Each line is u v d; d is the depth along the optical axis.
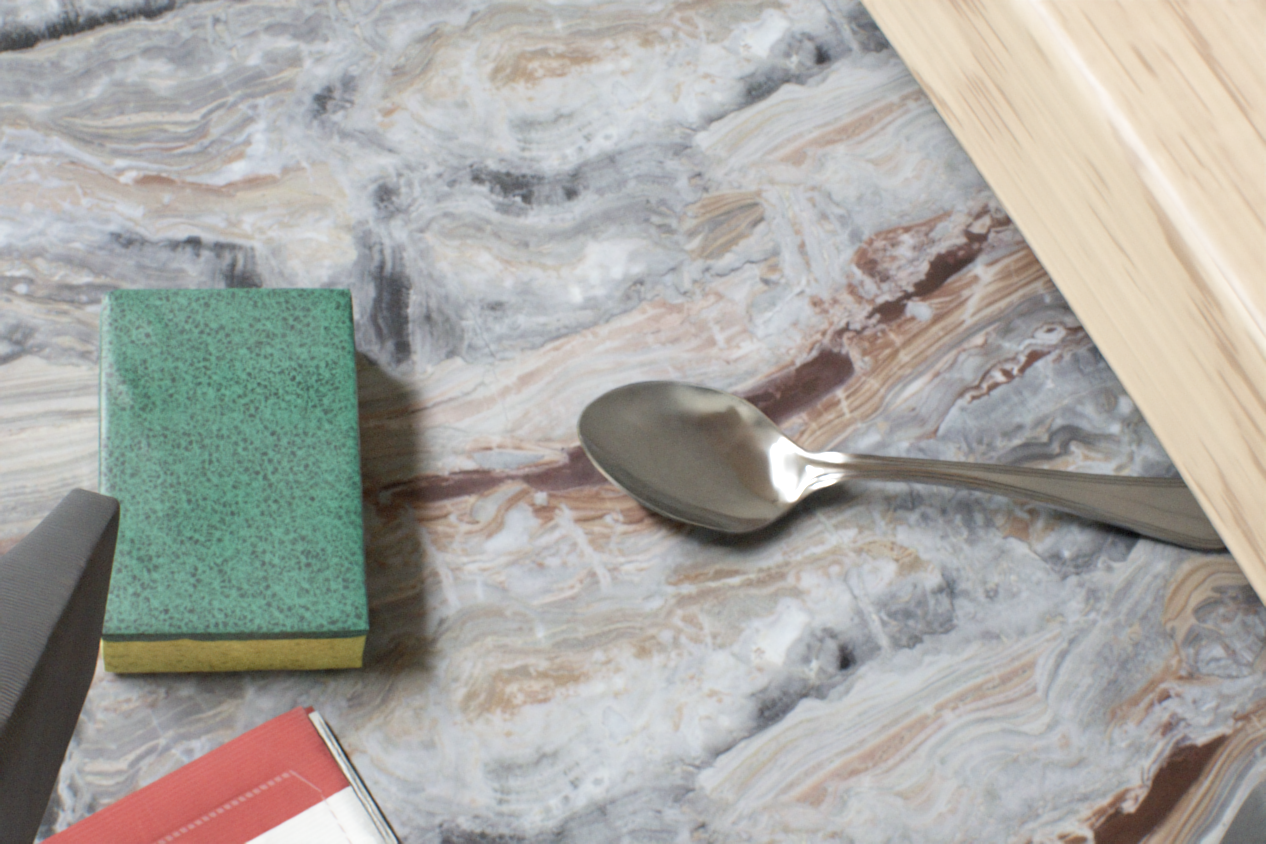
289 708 0.577
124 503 0.561
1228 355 0.209
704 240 0.660
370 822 0.558
